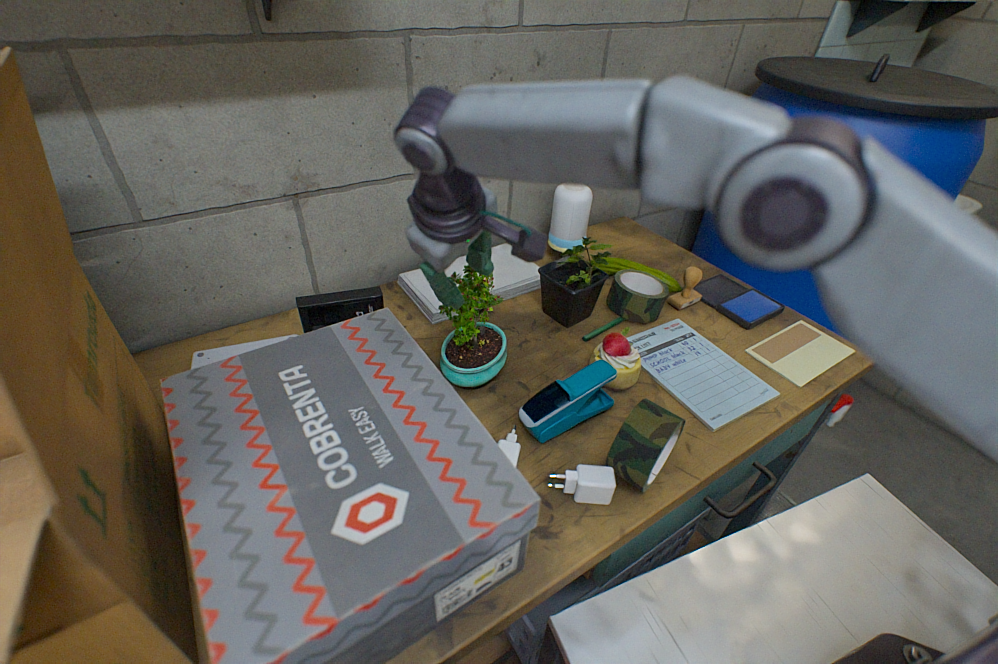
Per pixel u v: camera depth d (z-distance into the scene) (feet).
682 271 3.310
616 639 1.727
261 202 2.379
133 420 1.620
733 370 2.510
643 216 4.132
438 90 1.132
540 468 2.004
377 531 1.297
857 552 2.029
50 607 0.993
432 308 2.721
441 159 1.144
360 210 2.687
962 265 0.713
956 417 0.824
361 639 1.266
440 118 1.113
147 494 1.480
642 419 1.813
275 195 2.398
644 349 2.606
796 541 2.054
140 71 1.876
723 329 2.817
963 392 0.798
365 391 1.693
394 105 2.478
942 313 0.757
